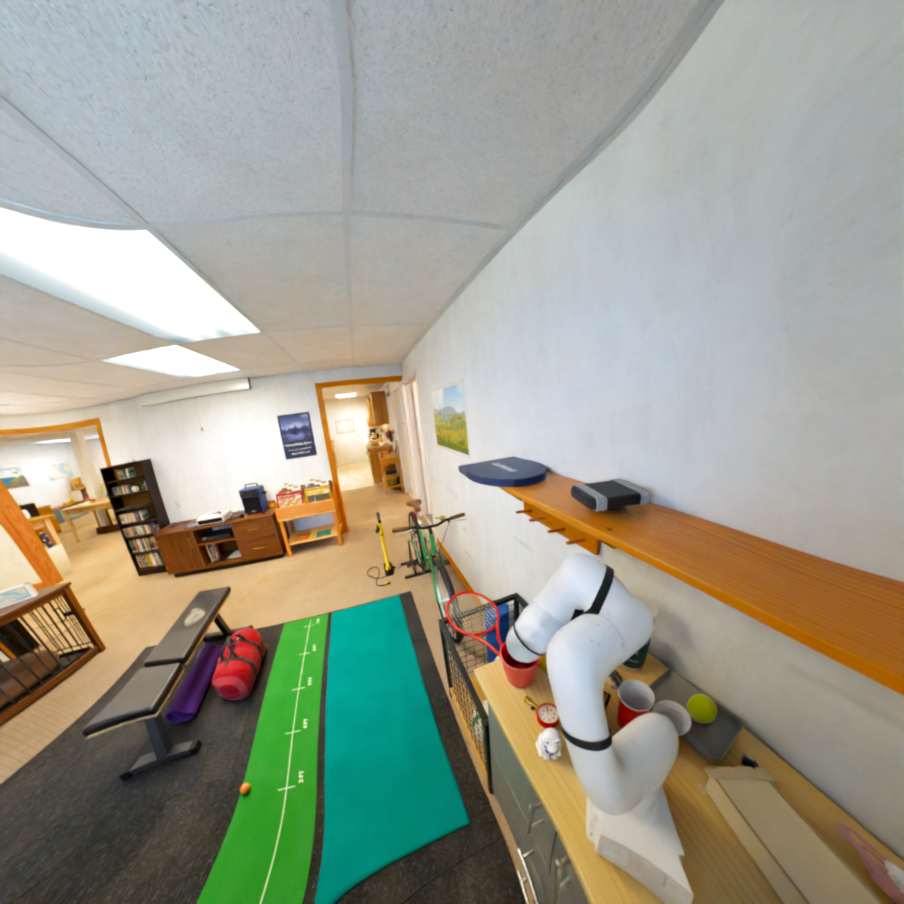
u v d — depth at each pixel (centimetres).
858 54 26.8
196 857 76.9
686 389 53.3
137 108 36.5
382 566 293.2
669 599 63.6
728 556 39.7
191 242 68.6
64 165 42.9
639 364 63.1
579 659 29.2
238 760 105.5
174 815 85.9
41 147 41.1
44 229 53.5
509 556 152.3
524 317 103.1
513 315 109.6
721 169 35.0
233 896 69.8
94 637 163.6
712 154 35.5
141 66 33.3
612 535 53.3
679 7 33.2
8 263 61.9
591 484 68.9
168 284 86.7
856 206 26.4
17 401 183.2
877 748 31.4
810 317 30.3
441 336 197.7
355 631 201.1
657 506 63.3
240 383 304.6
